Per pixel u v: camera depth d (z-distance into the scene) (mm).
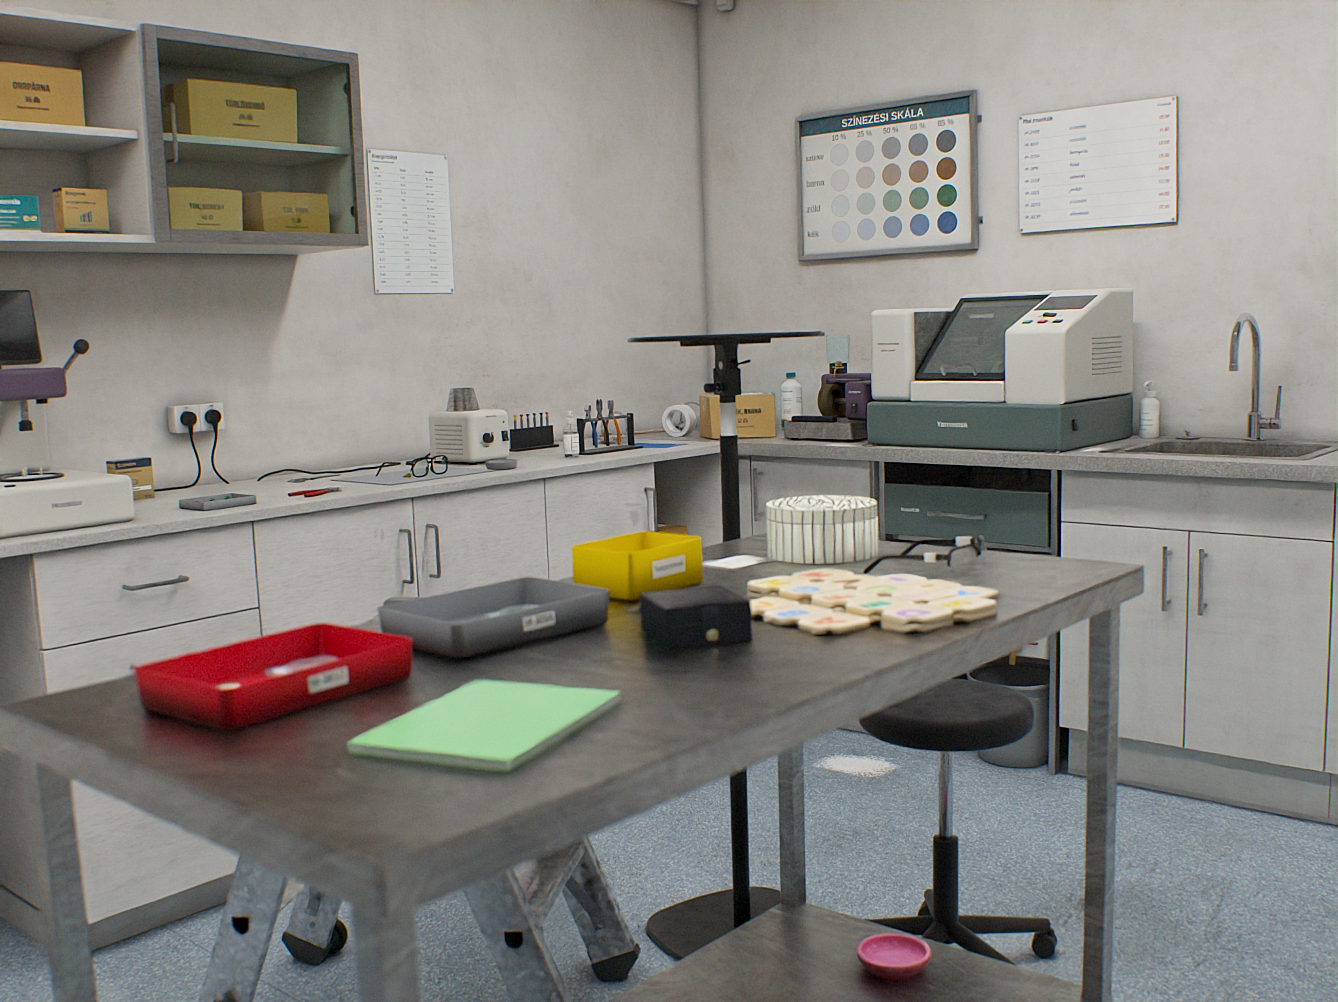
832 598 1739
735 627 1591
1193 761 3486
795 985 2175
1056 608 1769
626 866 3193
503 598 1799
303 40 3674
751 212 4862
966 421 3741
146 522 2803
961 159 4268
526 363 4387
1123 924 2778
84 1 3202
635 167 4715
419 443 4076
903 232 4443
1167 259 3883
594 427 3998
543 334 4435
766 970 2231
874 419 3941
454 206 4117
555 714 1283
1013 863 3121
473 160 4161
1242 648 3300
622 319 4716
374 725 1303
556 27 4386
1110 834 2047
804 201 4689
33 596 2625
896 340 3880
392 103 3915
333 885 1005
